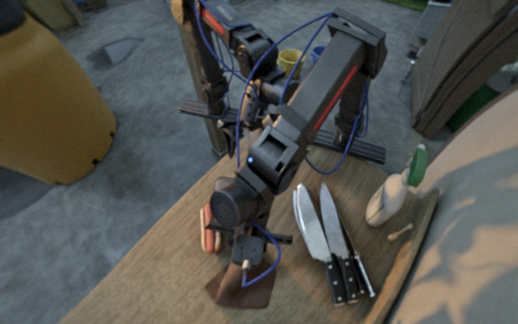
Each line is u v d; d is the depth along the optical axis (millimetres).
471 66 1249
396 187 471
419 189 824
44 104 1209
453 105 1482
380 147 703
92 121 1599
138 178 1699
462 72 1305
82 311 476
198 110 799
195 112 794
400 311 398
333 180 668
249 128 537
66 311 1185
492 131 480
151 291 510
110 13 3741
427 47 1969
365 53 313
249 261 342
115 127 1974
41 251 1379
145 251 566
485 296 263
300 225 594
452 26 1543
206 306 497
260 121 512
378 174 675
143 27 3220
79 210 1550
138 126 1987
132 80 2389
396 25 3137
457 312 280
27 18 1194
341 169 687
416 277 431
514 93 512
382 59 348
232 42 425
